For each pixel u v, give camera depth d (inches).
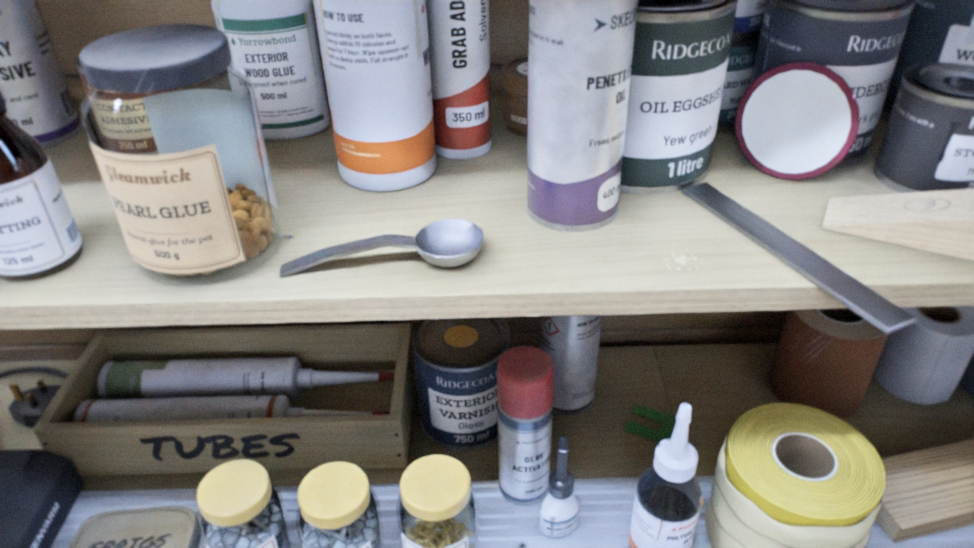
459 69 21.51
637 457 30.03
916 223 18.25
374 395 32.89
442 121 22.62
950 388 31.77
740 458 24.15
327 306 17.50
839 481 23.31
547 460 27.39
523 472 27.10
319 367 34.04
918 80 19.83
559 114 17.80
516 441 26.22
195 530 26.63
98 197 21.60
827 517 22.29
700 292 17.44
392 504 28.35
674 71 19.05
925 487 27.39
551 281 17.76
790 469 25.94
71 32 27.30
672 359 34.80
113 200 16.95
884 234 18.76
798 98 20.89
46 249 17.93
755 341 36.64
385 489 29.04
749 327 36.26
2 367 35.22
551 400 25.75
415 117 20.61
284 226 20.07
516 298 17.46
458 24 20.77
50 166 17.79
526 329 35.95
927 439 30.52
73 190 21.98
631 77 19.31
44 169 17.46
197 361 32.19
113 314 17.53
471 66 21.57
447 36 20.98
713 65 19.45
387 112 20.07
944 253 18.32
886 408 31.98
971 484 27.46
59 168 23.19
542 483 27.84
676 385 33.38
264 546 24.44
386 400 32.62
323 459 29.44
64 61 27.92
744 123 21.82
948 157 19.72
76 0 26.64
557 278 17.86
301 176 22.44
